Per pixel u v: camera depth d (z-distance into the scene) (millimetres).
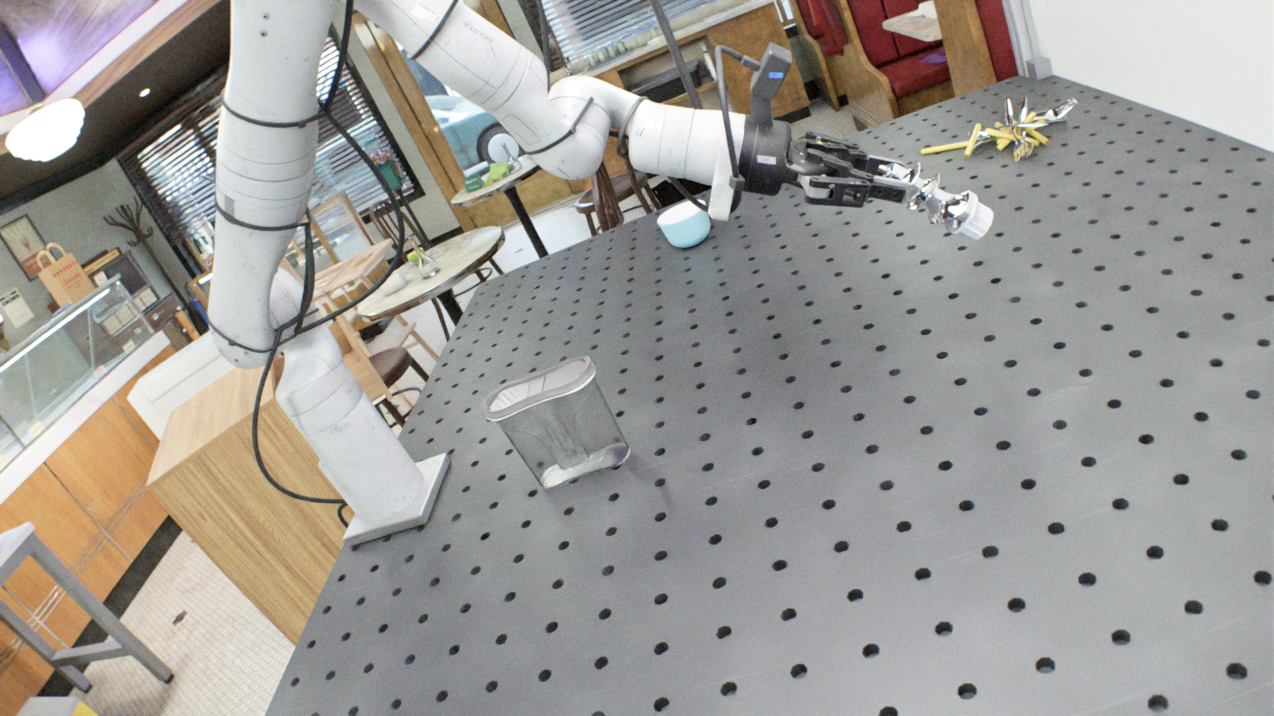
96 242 5490
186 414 1830
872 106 3506
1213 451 444
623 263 1294
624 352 992
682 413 797
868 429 643
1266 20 633
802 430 683
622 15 4999
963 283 776
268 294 670
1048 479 502
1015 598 436
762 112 642
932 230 912
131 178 5733
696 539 618
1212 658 333
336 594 772
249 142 543
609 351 1009
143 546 3104
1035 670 386
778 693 456
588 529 692
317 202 4603
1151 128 891
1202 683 325
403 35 566
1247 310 534
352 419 793
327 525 1700
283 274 746
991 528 491
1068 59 1149
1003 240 815
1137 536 425
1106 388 548
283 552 1656
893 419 639
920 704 404
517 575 676
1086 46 1067
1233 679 326
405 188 5748
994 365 638
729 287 1022
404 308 2210
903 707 408
